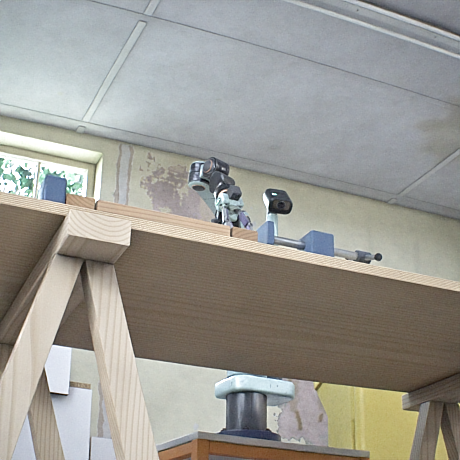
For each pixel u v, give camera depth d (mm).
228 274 1402
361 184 6473
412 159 6115
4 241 1301
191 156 6143
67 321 1632
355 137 5865
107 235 1204
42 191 1314
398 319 1590
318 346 1742
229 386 2116
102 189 5769
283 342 1721
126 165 5912
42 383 1646
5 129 5638
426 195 6610
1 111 5623
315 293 1473
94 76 5263
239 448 1876
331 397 3508
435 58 5018
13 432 1117
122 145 5958
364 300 1501
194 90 5395
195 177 1976
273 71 5195
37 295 1213
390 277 1409
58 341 1748
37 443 1598
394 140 5886
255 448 1896
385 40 4882
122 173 5876
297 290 1461
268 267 1373
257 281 1427
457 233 6922
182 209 5961
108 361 1211
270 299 1502
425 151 6008
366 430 3023
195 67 5171
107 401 1212
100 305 1238
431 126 5707
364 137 5862
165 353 1802
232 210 1877
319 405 5820
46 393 1642
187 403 5444
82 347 1780
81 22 4780
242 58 5081
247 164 6234
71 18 4746
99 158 5939
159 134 5879
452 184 6438
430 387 2004
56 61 5120
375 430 3027
